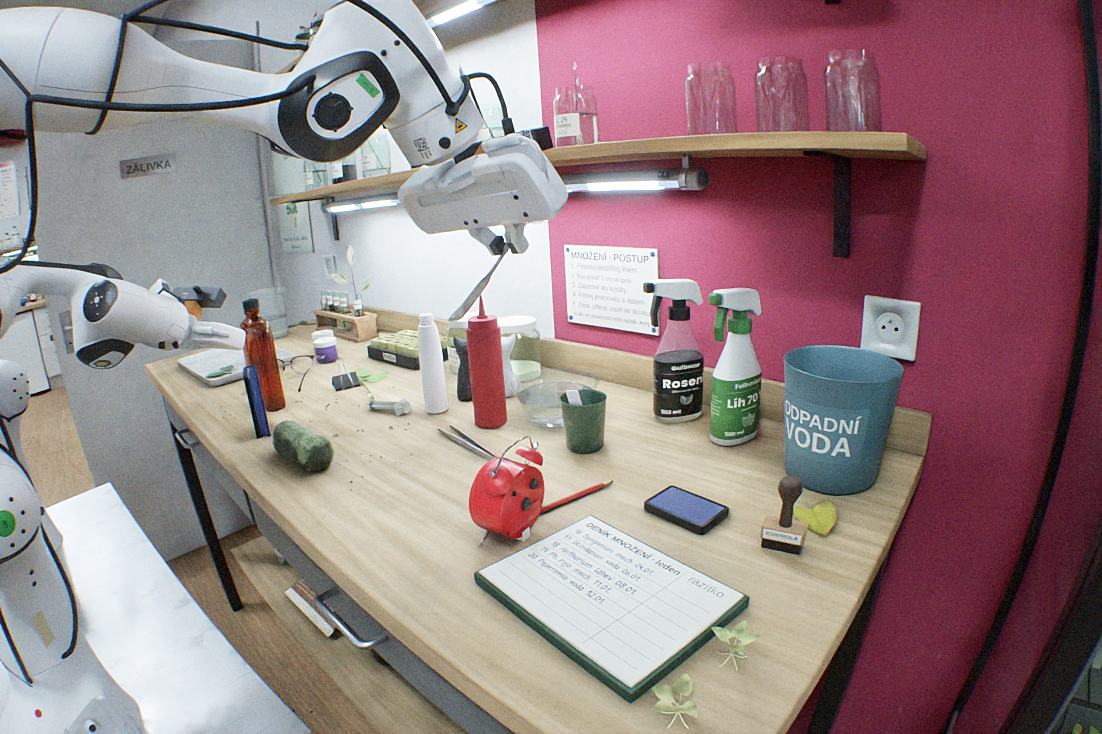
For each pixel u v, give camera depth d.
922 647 0.775
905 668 0.803
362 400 1.071
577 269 1.087
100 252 1.651
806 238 0.773
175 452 1.995
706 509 0.626
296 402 1.082
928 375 0.695
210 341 0.888
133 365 1.820
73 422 3.655
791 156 0.742
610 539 0.581
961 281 0.631
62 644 0.436
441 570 0.567
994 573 0.670
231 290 2.076
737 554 0.558
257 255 2.132
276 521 0.714
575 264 1.087
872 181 0.680
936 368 0.685
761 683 0.394
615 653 0.427
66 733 0.407
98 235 1.632
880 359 0.670
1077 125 0.459
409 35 0.454
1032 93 0.488
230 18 2.041
